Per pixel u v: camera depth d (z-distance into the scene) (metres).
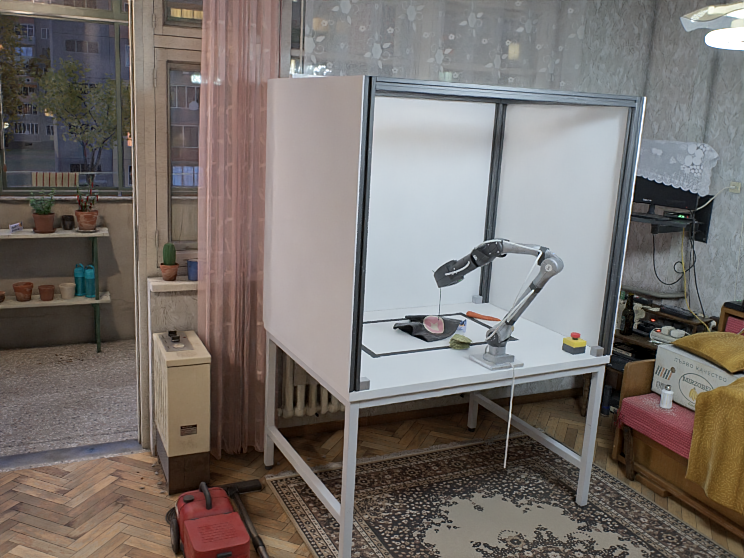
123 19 4.628
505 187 3.560
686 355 3.342
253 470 3.347
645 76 4.115
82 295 4.762
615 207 2.933
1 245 4.595
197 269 3.286
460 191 3.551
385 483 3.278
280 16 3.082
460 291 3.688
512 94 2.490
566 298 3.219
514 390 4.246
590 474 3.127
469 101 3.450
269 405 3.286
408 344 3.005
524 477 3.400
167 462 3.090
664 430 3.224
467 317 3.450
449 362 2.814
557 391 4.375
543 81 3.951
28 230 4.561
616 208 2.876
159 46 3.118
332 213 2.485
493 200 3.605
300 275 2.785
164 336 3.224
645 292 4.126
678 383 3.369
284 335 2.983
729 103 3.778
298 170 2.742
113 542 2.752
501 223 3.605
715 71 3.847
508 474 3.420
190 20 4.792
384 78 2.258
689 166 3.525
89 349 4.819
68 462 3.330
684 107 3.883
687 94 3.861
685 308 4.099
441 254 3.584
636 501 3.238
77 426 3.695
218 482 3.225
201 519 2.597
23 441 3.506
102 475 3.232
